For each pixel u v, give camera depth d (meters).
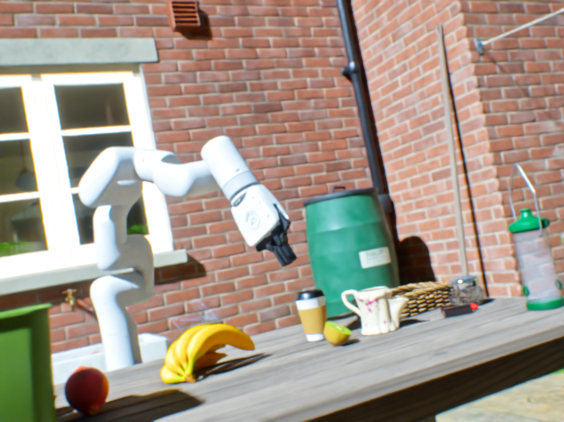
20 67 3.372
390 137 4.122
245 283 3.739
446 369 0.888
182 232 3.614
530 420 2.637
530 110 3.524
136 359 1.622
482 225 3.472
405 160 4.013
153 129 3.623
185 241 3.613
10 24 3.358
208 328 1.109
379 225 3.533
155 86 3.667
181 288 3.566
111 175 1.434
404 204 4.091
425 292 1.423
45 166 3.383
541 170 3.493
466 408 2.968
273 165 3.934
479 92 3.364
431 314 1.368
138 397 1.032
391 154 4.143
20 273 3.199
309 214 3.629
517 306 1.255
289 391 0.874
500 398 3.029
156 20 3.728
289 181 3.967
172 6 3.783
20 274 3.199
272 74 4.027
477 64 3.393
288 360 1.117
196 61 3.807
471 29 3.410
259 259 3.801
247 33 3.987
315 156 4.079
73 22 3.509
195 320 3.573
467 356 0.908
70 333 3.269
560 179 3.547
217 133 3.798
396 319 1.246
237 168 1.253
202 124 3.762
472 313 1.269
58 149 3.405
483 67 3.406
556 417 2.616
